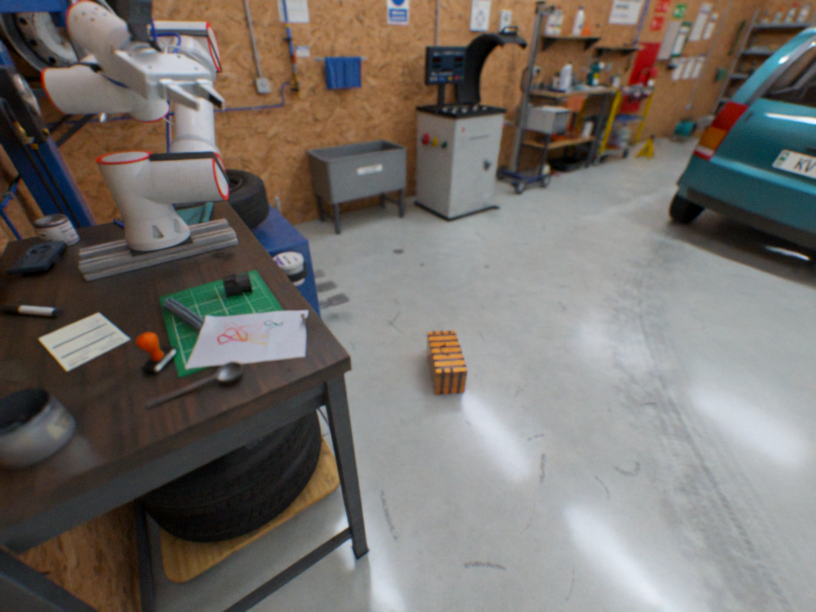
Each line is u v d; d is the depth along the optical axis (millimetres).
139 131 2410
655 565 1173
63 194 1336
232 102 2620
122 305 821
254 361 678
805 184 2352
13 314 793
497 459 1468
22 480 494
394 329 2127
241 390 623
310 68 2795
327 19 2702
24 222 1271
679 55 5222
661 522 1278
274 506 1107
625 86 5027
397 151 3083
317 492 1231
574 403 1696
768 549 1211
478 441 1534
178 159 877
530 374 1843
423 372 1852
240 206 1514
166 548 1094
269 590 979
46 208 1329
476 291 2453
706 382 1804
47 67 1516
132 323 769
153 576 1144
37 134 1131
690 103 6379
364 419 1621
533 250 2936
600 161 5122
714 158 2710
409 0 2959
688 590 1119
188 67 648
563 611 1077
